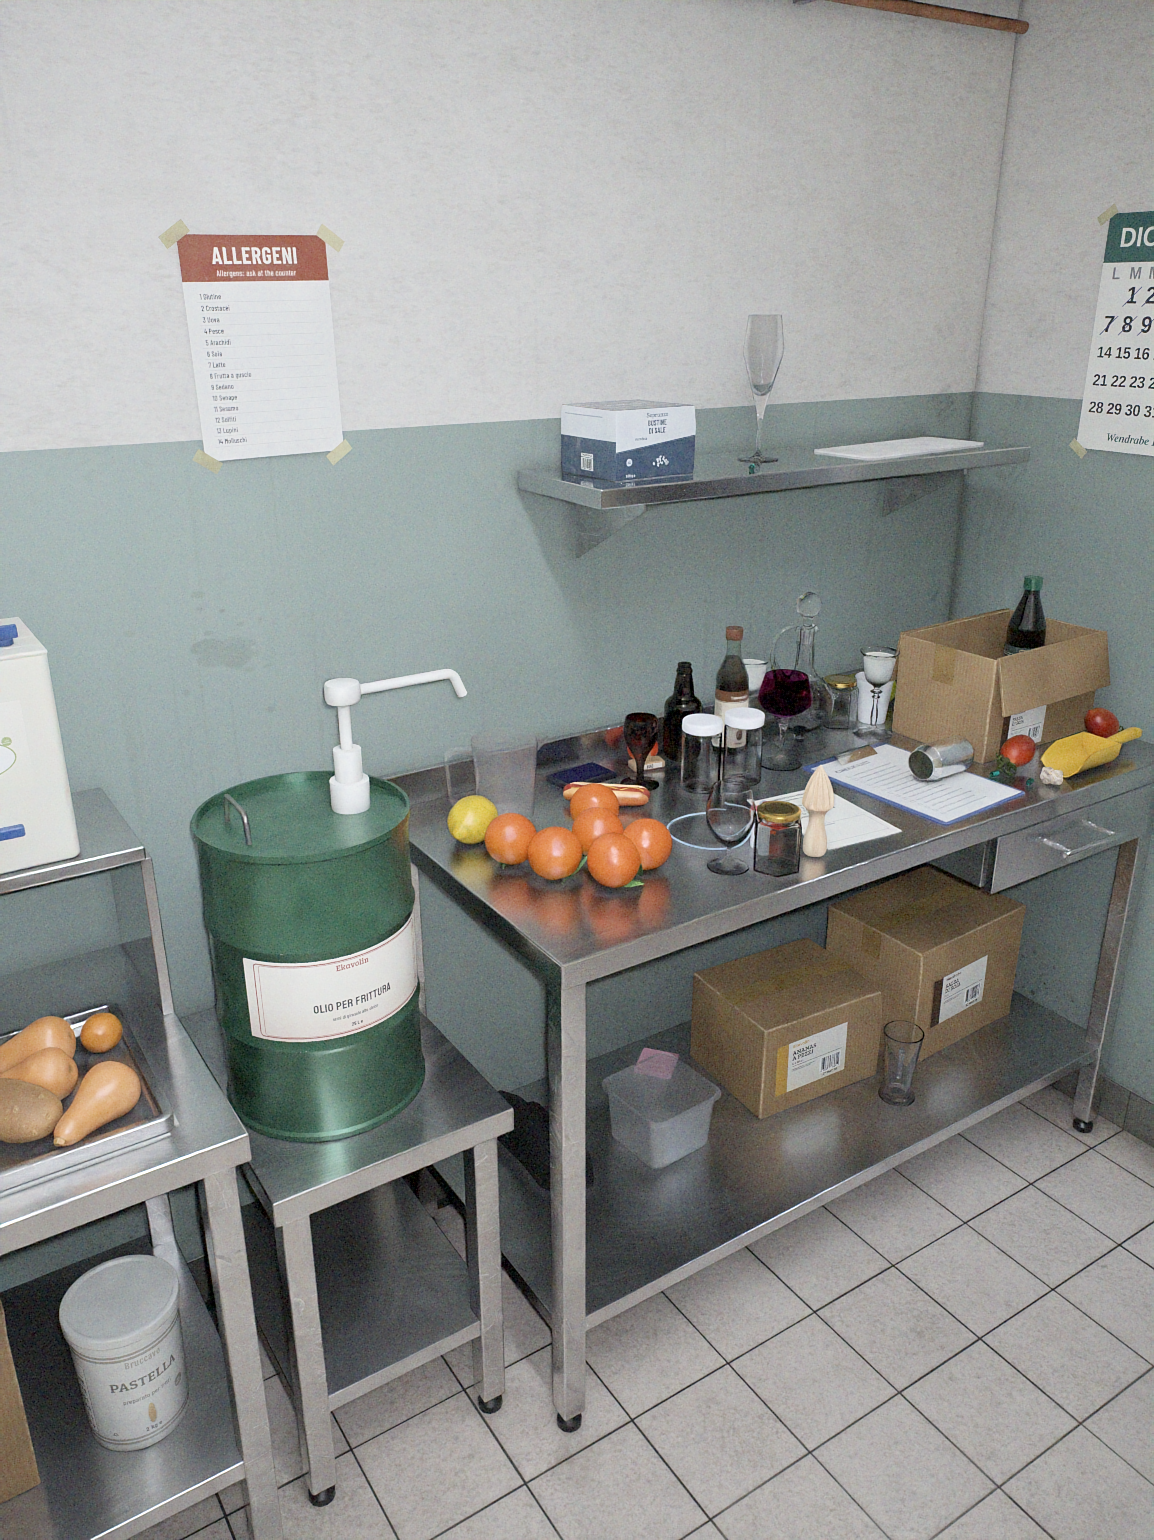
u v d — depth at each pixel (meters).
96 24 1.473
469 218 1.808
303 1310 1.647
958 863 2.103
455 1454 1.866
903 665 2.314
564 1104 1.664
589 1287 1.896
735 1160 2.173
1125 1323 2.103
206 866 1.550
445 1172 2.144
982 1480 1.826
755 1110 2.285
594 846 1.723
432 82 1.717
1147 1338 2.073
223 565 1.764
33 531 1.608
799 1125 2.265
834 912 2.506
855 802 2.043
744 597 2.350
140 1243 1.985
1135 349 2.215
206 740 1.832
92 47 1.478
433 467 1.900
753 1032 2.241
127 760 1.774
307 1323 1.658
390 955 1.614
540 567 2.068
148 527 1.689
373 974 1.596
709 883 1.762
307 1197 1.559
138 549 1.690
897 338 2.363
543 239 1.885
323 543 1.838
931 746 2.098
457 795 2.073
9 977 1.746
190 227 1.600
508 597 2.051
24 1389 1.721
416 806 2.029
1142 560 2.293
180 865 1.871
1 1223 1.284
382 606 1.926
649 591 2.216
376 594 1.913
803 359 2.248
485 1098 1.736
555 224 1.888
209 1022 1.919
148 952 1.650
